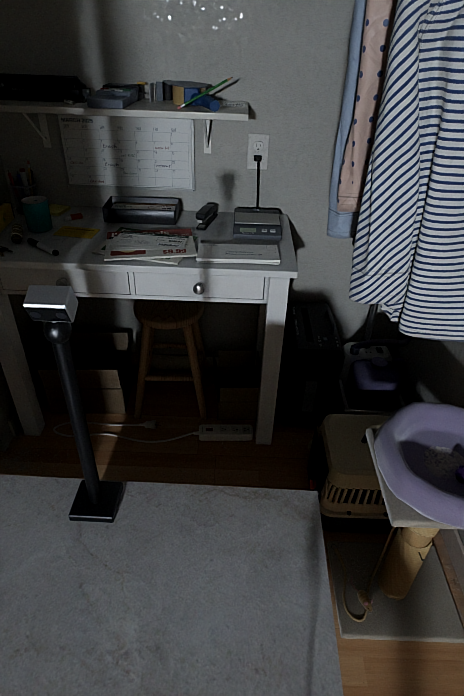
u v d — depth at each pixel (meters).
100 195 1.677
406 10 0.579
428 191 0.718
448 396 1.507
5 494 0.662
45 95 1.425
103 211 1.559
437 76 0.646
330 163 1.593
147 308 1.700
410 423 1.076
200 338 1.926
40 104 1.342
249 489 0.681
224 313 1.956
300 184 1.637
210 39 1.393
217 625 0.530
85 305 1.950
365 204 0.752
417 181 0.700
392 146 0.673
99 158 1.594
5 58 1.435
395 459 0.963
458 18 0.592
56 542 0.605
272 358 1.537
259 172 1.616
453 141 0.666
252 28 1.375
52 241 1.447
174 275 1.387
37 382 1.950
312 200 1.669
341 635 1.233
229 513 0.648
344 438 1.433
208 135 1.545
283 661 0.503
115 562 0.586
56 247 1.412
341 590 1.320
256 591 0.562
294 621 0.536
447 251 0.764
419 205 0.743
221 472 1.669
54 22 1.378
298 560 0.595
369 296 0.816
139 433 1.808
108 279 1.400
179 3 1.344
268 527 0.632
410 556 1.177
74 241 1.452
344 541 1.466
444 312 0.831
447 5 0.590
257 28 1.375
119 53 1.420
